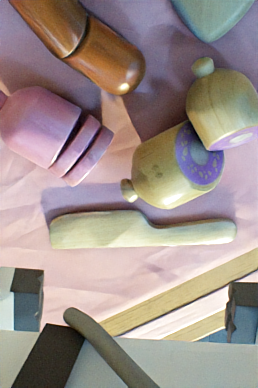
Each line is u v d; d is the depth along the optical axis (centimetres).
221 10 43.7
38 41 46.7
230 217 50.4
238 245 51.2
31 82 47.7
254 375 21.0
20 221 51.6
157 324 54.0
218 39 45.9
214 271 52.1
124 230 50.6
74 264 52.6
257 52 46.0
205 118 44.0
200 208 50.3
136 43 46.3
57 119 44.9
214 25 44.1
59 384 19.5
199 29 44.3
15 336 21.9
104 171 49.7
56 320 54.5
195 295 52.9
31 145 45.1
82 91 47.7
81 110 48.2
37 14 43.0
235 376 20.9
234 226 50.0
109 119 48.3
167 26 45.8
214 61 46.4
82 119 47.6
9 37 46.7
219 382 20.7
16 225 51.7
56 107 45.2
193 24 44.2
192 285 52.6
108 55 43.8
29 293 25.4
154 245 50.9
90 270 52.7
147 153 45.8
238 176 49.3
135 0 45.3
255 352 21.9
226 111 43.5
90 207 50.8
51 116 44.8
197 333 54.2
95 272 52.7
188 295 53.0
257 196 49.7
